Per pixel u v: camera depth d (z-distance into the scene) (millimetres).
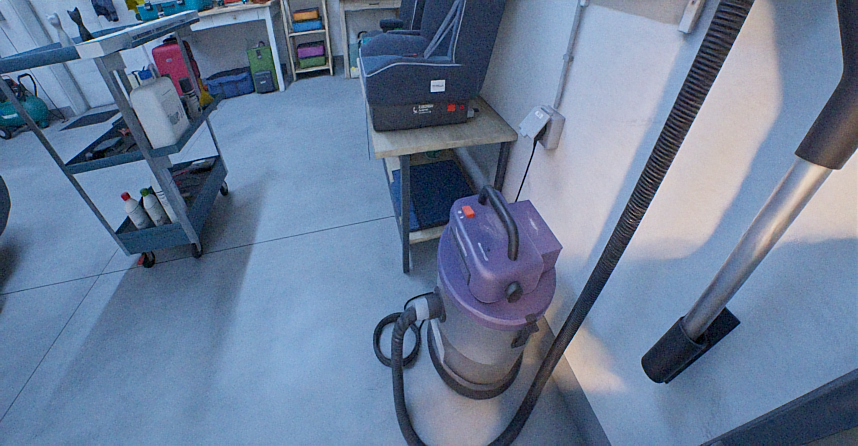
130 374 825
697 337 370
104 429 702
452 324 682
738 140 331
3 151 2118
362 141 2004
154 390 798
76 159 860
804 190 235
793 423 260
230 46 2950
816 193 256
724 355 371
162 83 859
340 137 2052
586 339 706
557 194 781
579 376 742
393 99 824
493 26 775
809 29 244
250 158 1867
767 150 299
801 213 271
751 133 314
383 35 1049
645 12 441
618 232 487
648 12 435
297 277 1167
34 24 2236
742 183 332
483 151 1253
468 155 1434
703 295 354
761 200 311
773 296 305
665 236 462
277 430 759
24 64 626
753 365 331
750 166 320
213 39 2850
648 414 518
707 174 379
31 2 2190
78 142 2188
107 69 712
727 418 367
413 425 790
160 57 2323
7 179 1739
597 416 674
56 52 641
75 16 705
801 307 277
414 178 1381
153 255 1177
